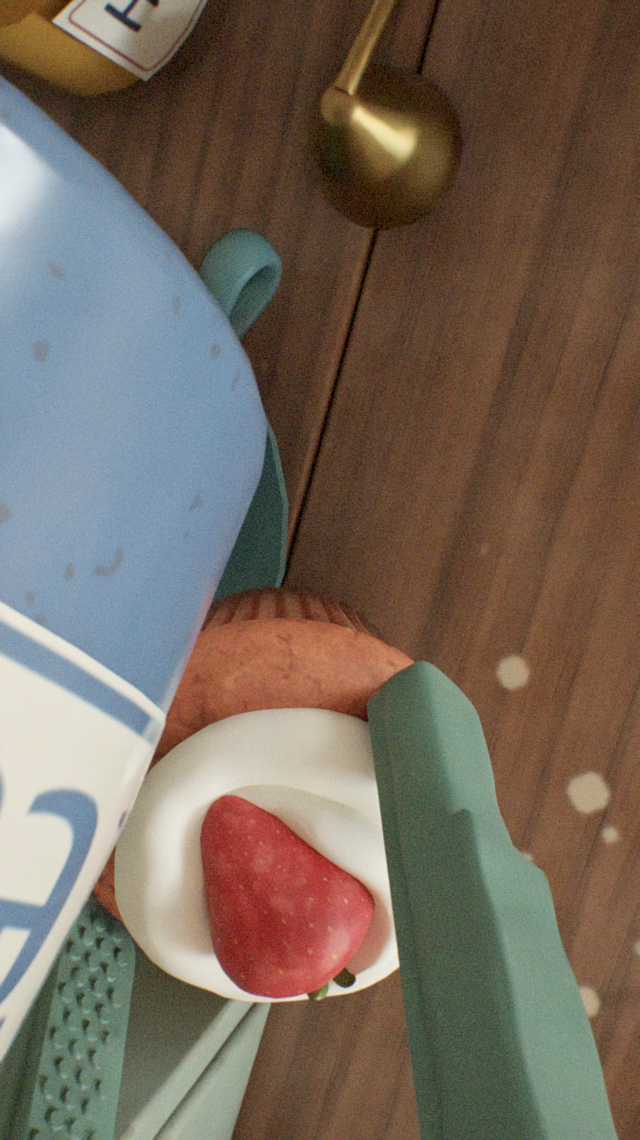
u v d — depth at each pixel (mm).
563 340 237
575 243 233
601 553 240
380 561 259
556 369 238
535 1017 109
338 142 214
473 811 137
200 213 263
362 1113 283
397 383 251
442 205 242
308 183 252
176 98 261
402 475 254
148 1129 213
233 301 235
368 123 210
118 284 61
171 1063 225
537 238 235
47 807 63
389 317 250
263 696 166
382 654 174
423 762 143
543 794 253
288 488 265
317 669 168
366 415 255
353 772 160
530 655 249
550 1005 113
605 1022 256
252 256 230
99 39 223
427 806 135
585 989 256
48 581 60
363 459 257
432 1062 108
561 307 236
